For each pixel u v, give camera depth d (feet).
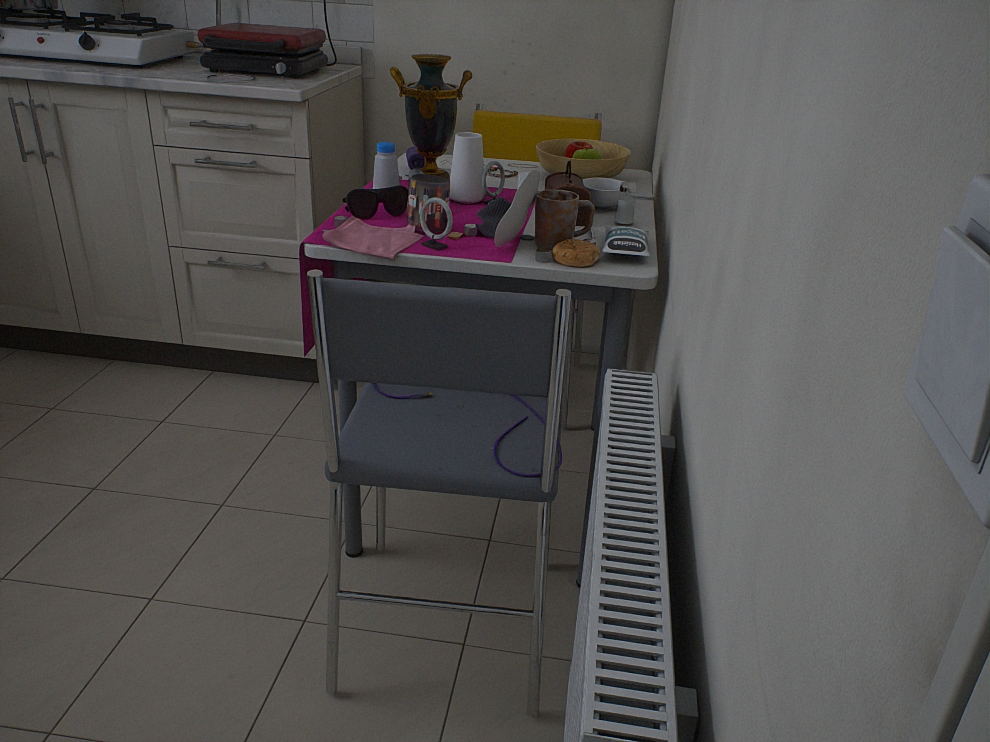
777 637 1.555
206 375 8.602
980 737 0.687
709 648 2.241
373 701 5.029
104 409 7.915
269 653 5.327
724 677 2.003
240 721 4.867
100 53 7.327
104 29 7.436
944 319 0.855
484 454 4.588
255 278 7.874
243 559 6.111
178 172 7.518
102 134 7.445
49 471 6.991
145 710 4.912
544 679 5.232
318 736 4.799
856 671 1.132
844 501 1.254
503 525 6.592
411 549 6.287
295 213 7.523
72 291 8.253
